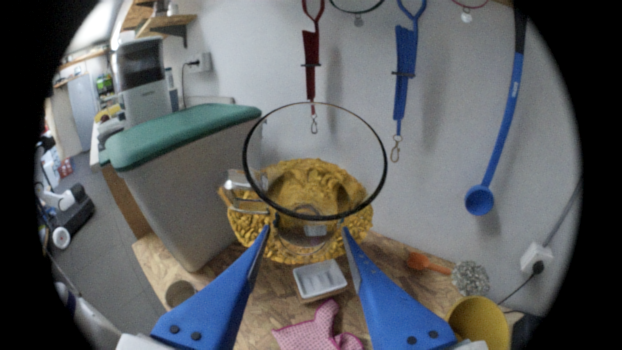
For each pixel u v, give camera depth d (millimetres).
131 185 295
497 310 244
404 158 498
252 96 712
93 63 2539
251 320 397
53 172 1626
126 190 514
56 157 1982
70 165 2043
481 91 314
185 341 55
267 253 282
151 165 299
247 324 387
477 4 220
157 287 429
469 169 402
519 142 296
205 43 733
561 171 229
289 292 470
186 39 796
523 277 364
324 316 387
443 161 437
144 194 314
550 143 237
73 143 2751
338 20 422
